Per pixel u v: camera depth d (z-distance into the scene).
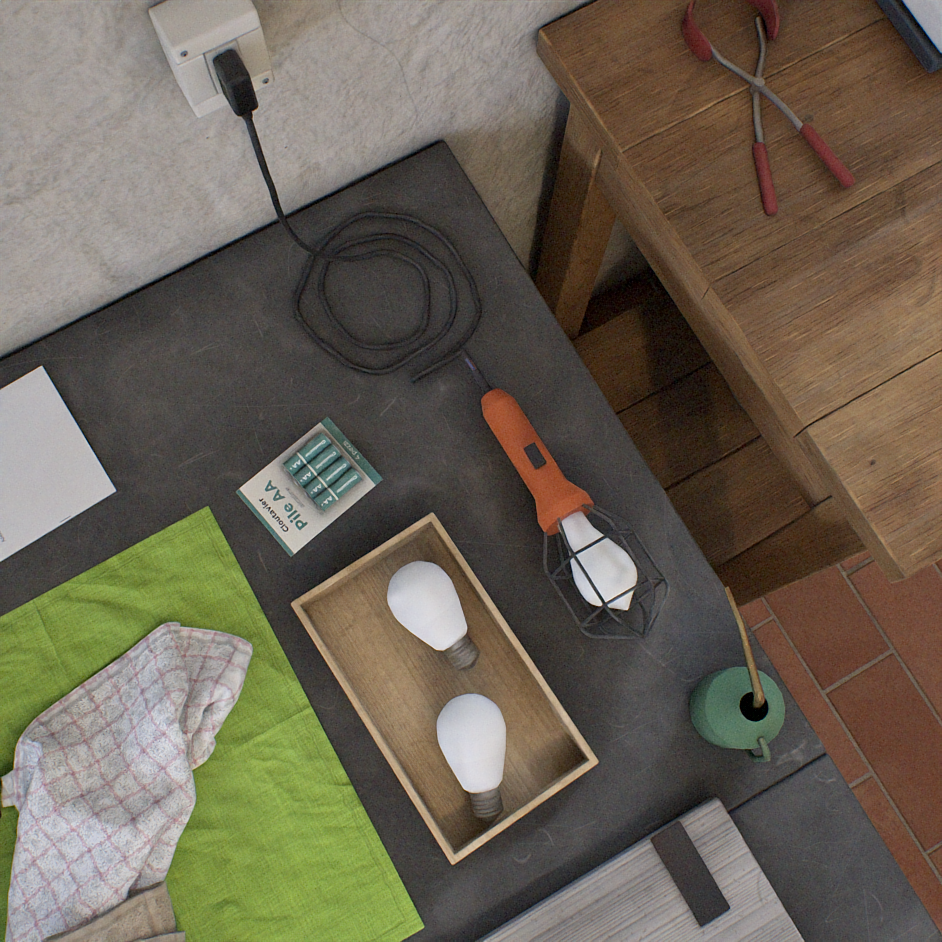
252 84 0.741
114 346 1.017
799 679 1.682
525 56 1.027
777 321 0.911
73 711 0.922
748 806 0.915
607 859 0.903
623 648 0.949
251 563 0.965
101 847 0.860
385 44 0.895
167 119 0.837
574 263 1.336
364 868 0.899
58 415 0.997
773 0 0.962
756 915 0.875
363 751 0.924
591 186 1.144
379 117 0.992
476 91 1.039
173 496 0.980
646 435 1.604
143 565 0.963
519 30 0.981
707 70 0.973
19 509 0.974
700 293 0.945
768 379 0.906
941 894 1.602
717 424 1.609
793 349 0.905
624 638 0.901
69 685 0.935
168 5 0.717
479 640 0.944
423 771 0.916
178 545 0.968
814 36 0.983
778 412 0.920
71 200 0.865
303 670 0.941
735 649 0.949
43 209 0.856
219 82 0.746
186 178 0.920
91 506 0.977
